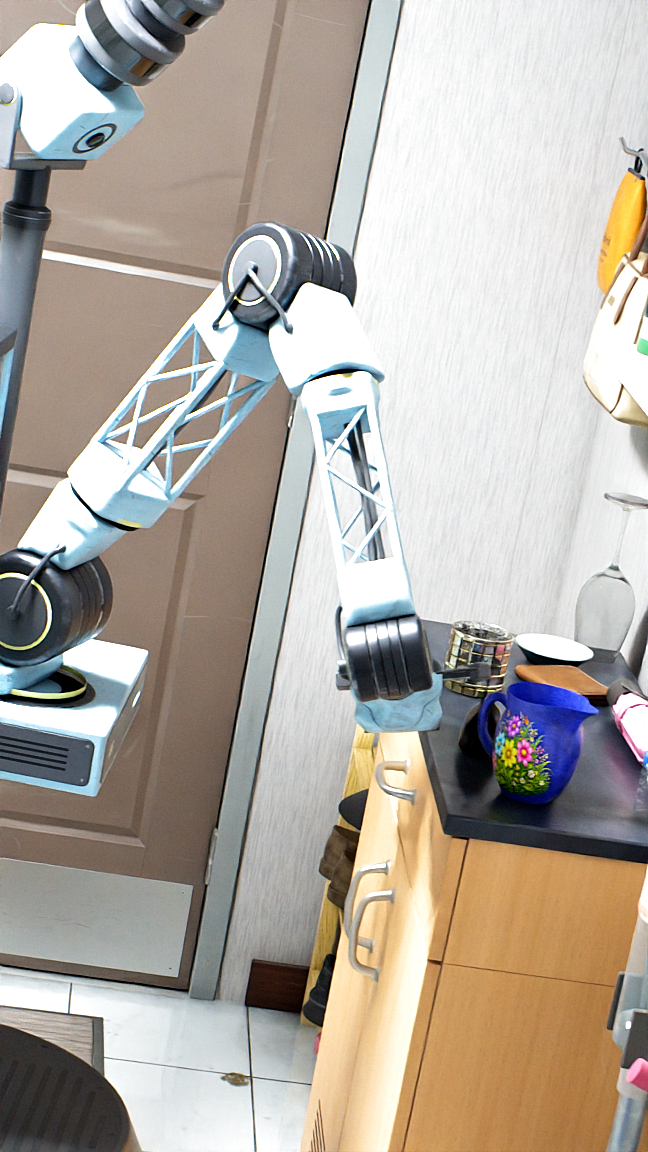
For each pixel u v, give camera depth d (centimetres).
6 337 302.7
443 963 294.4
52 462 409.6
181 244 402.3
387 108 400.8
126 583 417.7
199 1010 437.1
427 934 296.1
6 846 428.2
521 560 427.3
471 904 292.7
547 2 399.7
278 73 396.7
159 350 406.9
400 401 415.7
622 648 376.8
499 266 411.5
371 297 409.7
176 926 437.5
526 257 411.8
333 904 434.7
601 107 406.2
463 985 295.7
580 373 419.1
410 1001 300.8
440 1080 298.9
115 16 294.2
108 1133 324.8
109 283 402.3
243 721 427.0
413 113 401.7
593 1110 303.4
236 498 416.4
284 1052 429.0
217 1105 405.5
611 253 396.6
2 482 319.3
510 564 427.2
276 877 437.6
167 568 418.1
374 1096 317.2
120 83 302.9
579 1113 303.2
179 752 428.1
